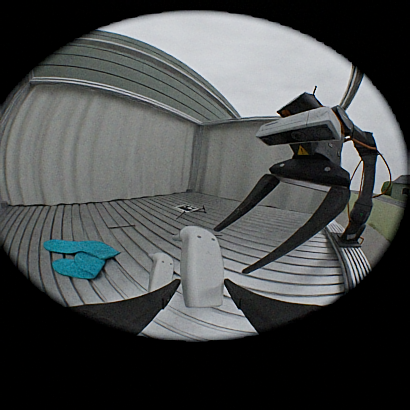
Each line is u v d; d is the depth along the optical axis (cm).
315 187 7.7
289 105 8.1
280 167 11.8
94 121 42.0
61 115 25.8
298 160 10.1
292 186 62.5
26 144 15.0
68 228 21.0
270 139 10.7
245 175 83.7
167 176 88.2
